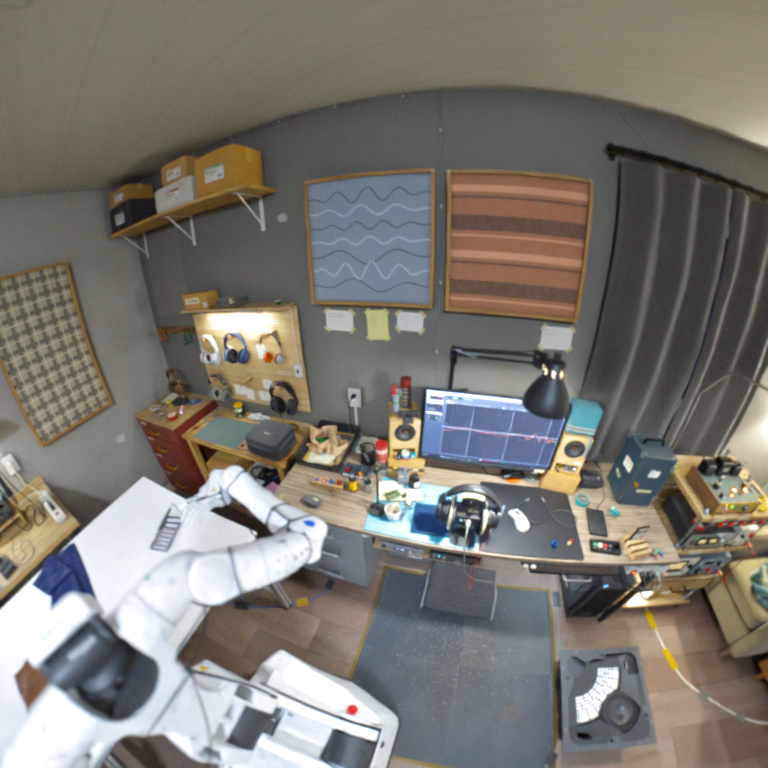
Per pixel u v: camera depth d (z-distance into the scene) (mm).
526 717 730
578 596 1083
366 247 1153
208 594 373
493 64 591
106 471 1541
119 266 1504
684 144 555
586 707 647
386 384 1502
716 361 835
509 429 1108
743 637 481
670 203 679
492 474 1318
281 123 1028
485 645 1103
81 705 147
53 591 601
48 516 895
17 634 408
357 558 1300
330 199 1099
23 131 404
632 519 931
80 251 1211
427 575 1478
